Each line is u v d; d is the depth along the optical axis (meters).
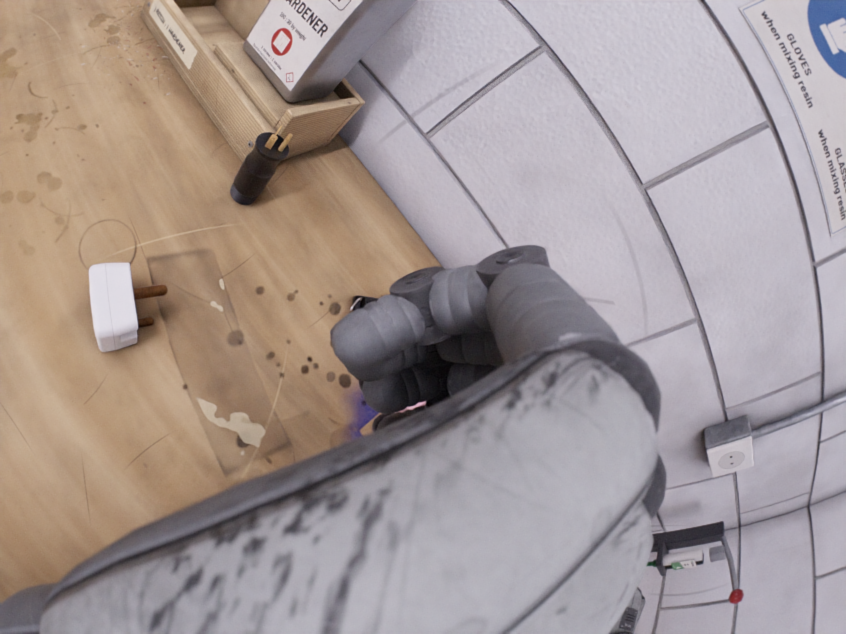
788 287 0.314
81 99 0.226
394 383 0.097
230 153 0.355
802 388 0.353
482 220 0.488
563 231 0.444
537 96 0.364
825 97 0.169
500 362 0.086
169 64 0.319
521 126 0.394
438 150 0.464
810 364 0.331
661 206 0.365
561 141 0.383
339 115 0.398
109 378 0.210
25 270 0.171
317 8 0.260
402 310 0.073
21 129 0.170
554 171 0.407
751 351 0.384
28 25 0.153
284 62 0.308
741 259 0.339
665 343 0.453
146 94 0.289
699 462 0.524
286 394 0.317
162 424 0.230
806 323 0.314
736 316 0.376
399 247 0.498
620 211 0.395
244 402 0.287
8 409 0.136
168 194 0.290
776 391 0.387
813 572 0.291
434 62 0.389
